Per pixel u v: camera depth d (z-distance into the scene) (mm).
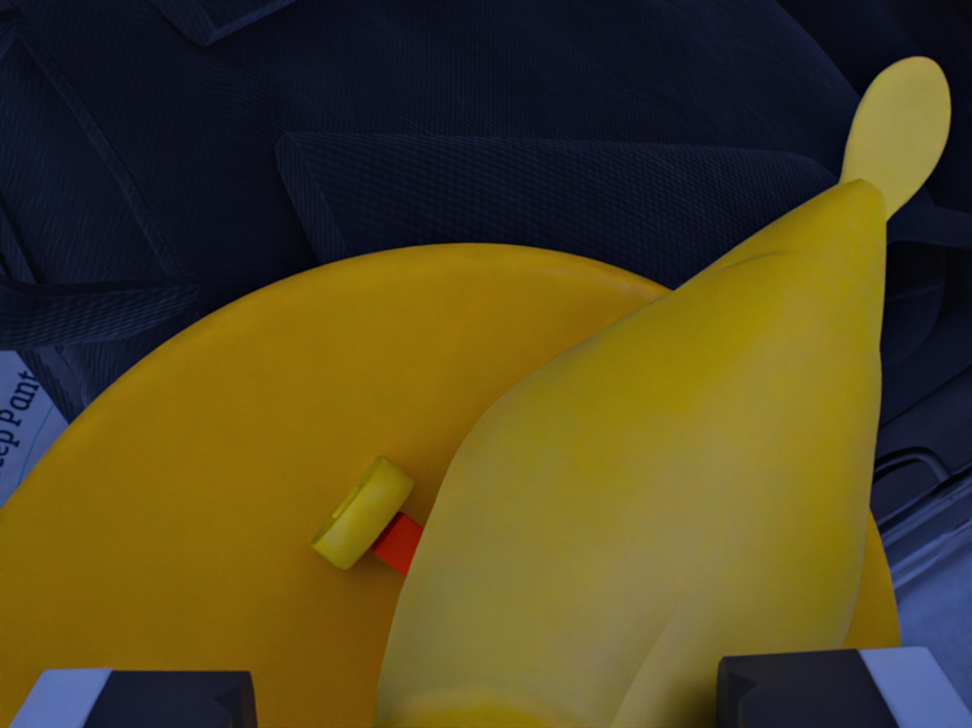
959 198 824
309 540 161
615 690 119
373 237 448
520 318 165
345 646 161
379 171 464
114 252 443
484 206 481
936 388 842
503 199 488
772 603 129
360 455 162
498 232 478
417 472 163
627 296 166
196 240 445
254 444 161
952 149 823
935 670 114
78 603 158
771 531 130
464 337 164
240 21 473
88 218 449
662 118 620
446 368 164
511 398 139
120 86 457
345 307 163
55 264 451
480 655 119
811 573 132
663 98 630
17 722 110
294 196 454
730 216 561
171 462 160
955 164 823
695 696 122
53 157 453
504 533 127
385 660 126
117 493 159
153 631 158
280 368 162
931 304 760
